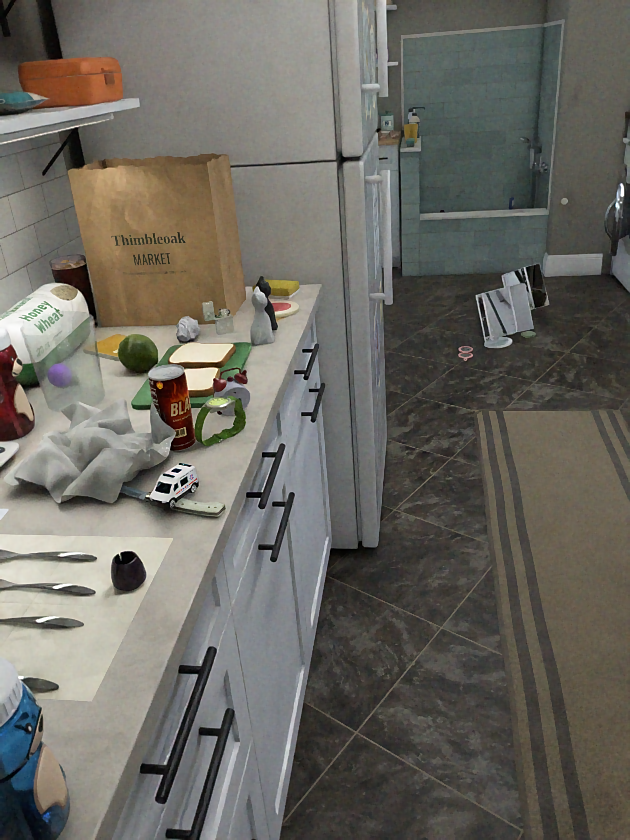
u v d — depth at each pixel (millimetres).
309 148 1670
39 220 1603
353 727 1669
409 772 1554
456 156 5208
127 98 1670
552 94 4477
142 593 772
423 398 3218
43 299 1394
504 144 5129
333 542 2210
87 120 1348
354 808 1489
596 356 3500
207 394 1198
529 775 1524
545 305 3998
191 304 1547
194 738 840
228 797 987
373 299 1863
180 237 1484
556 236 4626
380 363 2370
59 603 767
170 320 1573
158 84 1646
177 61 1618
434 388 3305
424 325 4070
